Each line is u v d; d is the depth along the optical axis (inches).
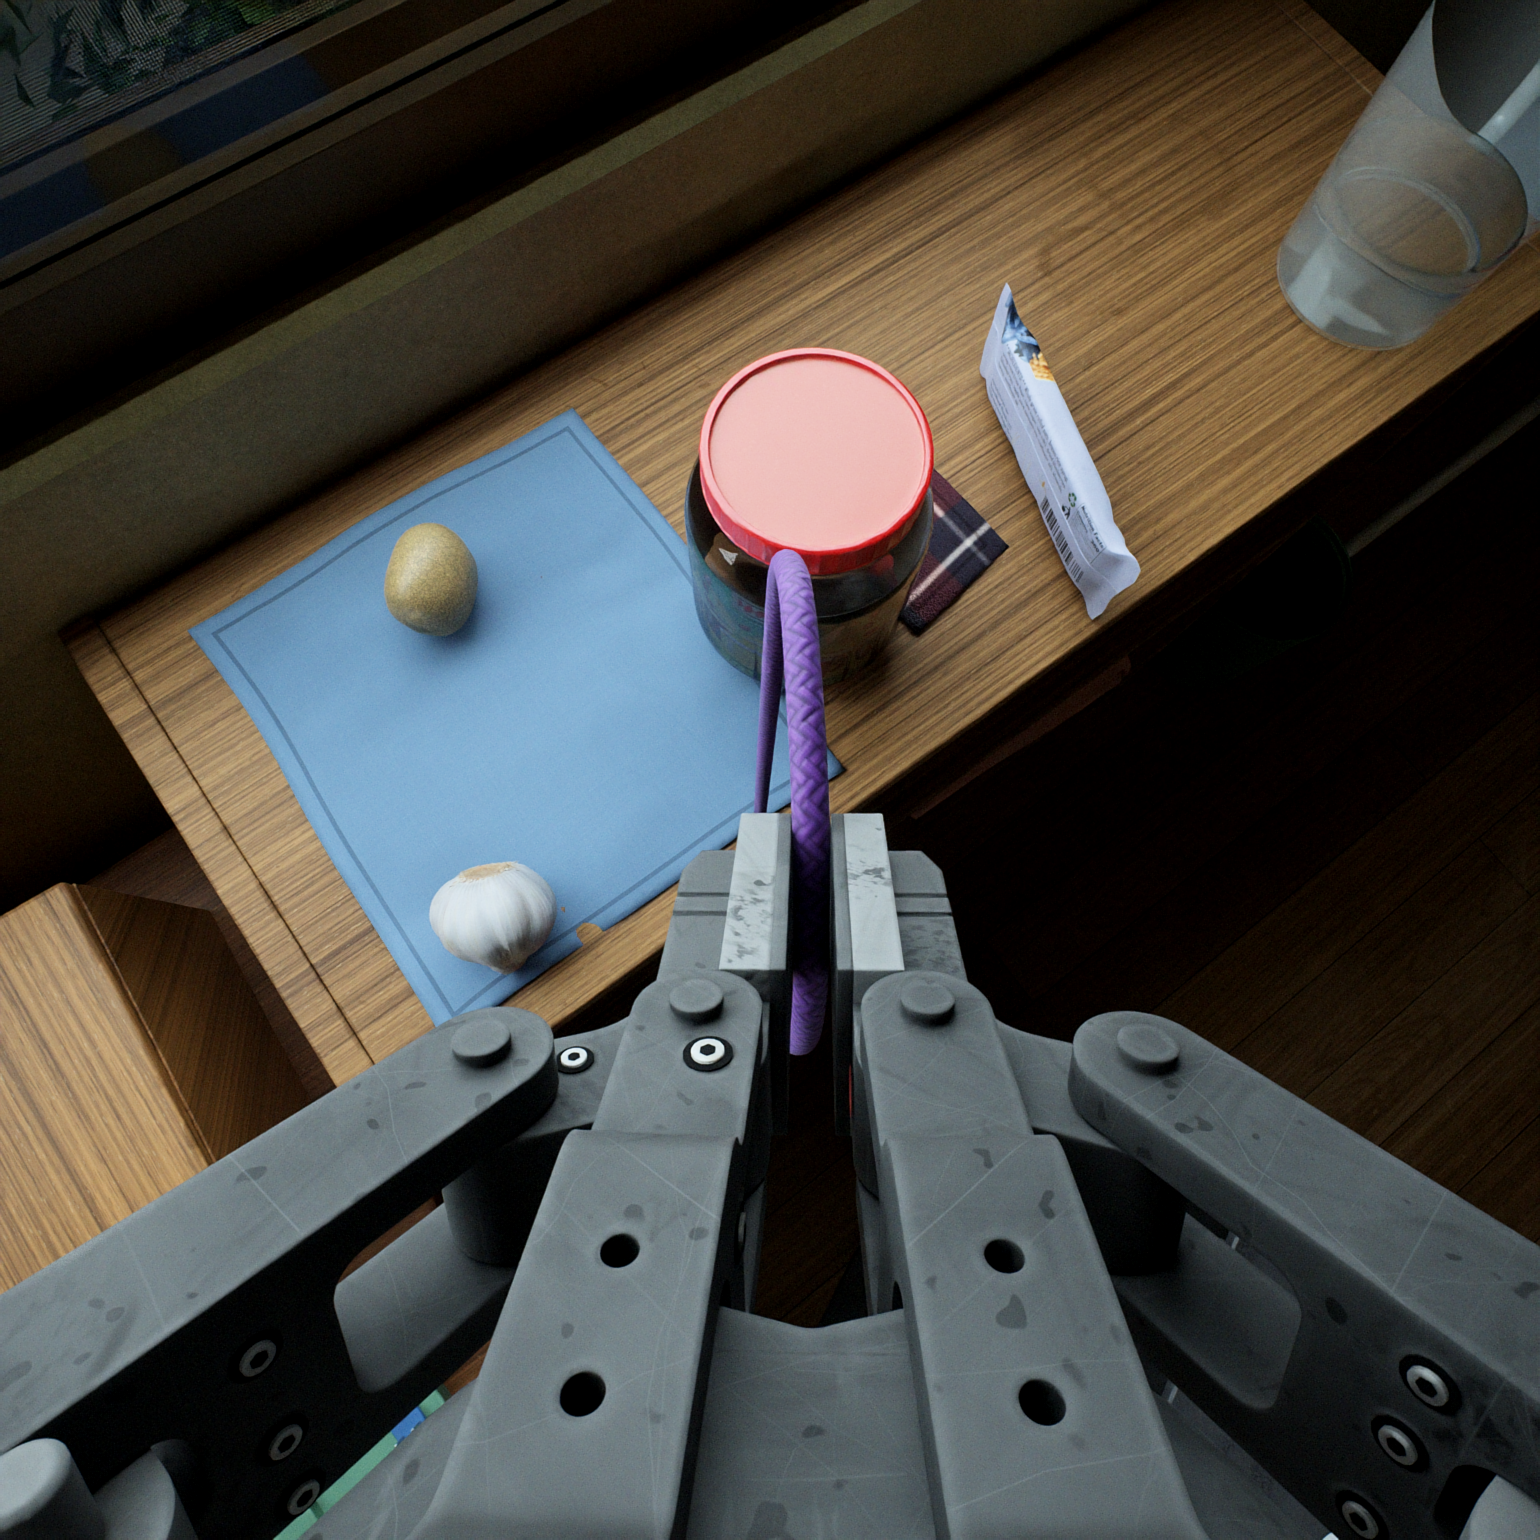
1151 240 21.95
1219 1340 3.20
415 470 19.82
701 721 18.70
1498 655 58.76
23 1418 2.26
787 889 4.37
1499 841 55.90
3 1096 18.10
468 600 17.98
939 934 4.32
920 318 21.20
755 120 19.17
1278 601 54.80
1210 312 21.54
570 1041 3.71
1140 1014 3.51
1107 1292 2.30
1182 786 55.92
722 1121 3.06
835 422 14.27
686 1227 2.48
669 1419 2.05
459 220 17.60
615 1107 3.12
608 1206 2.54
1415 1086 52.36
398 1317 3.31
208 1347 2.54
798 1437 2.24
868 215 21.80
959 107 22.80
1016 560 19.87
